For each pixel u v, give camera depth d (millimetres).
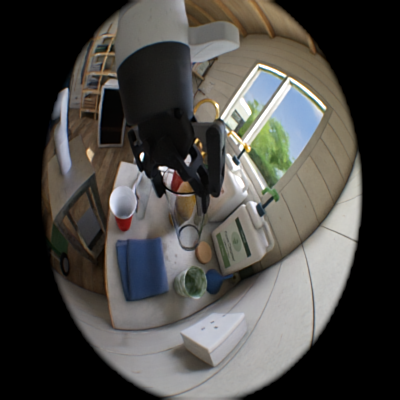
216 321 118
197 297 219
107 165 1065
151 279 225
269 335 52
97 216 636
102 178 938
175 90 58
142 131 98
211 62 1032
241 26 401
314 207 224
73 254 290
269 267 344
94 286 369
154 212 370
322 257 74
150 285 215
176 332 147
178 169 101
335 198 125
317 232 173
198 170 125
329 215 139
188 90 68
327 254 61
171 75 50
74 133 601
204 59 88
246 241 332
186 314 236
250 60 503
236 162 469
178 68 50
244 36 506
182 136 84
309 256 132
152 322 167
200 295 228
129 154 1447
